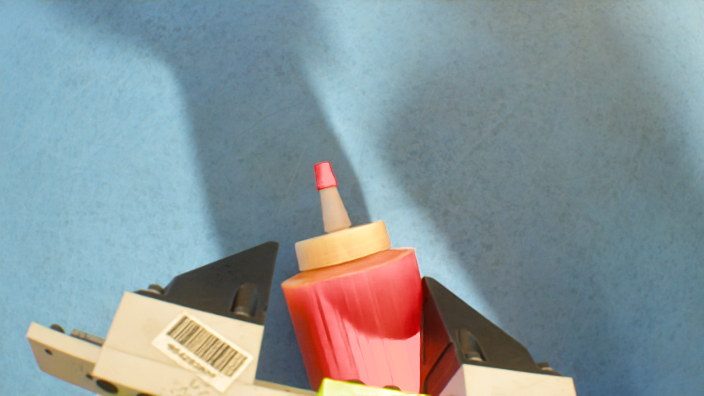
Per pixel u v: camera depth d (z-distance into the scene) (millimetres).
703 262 243
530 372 159
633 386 245
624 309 246
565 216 247
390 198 251
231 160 254
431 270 250
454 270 250
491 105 249
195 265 255
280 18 253
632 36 245
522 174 248
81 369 131
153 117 256
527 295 248
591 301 247
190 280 159
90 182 258
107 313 258
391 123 251
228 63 254
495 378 151
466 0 249
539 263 248
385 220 251
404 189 251
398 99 251
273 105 253
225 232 254
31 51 260
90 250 258
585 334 247
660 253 245
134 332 129
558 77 247
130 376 118
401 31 251
